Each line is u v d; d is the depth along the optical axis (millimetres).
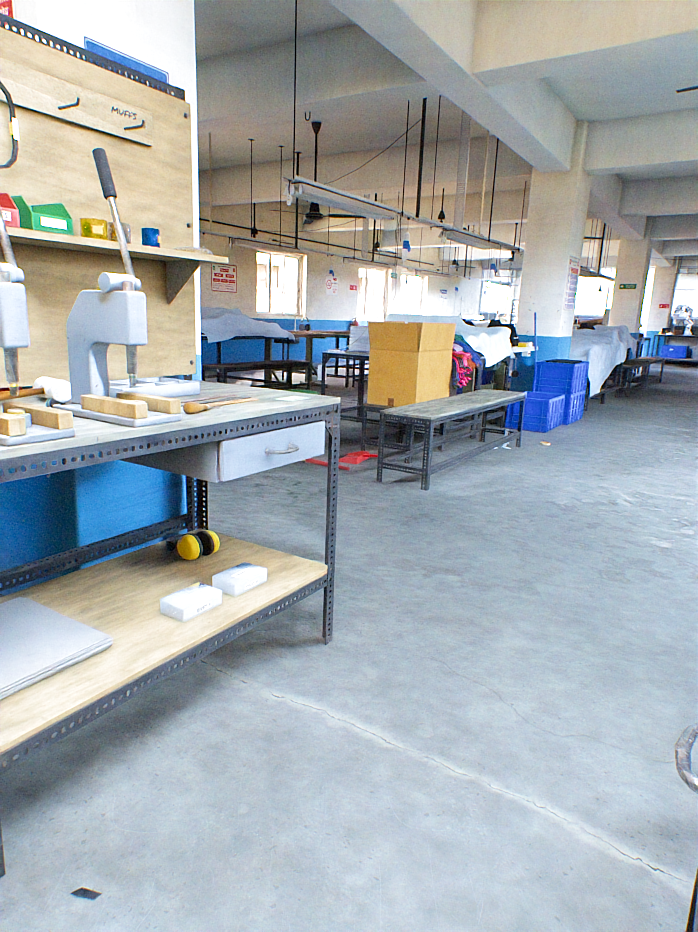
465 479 4237
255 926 1117
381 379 4632
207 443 1526
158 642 1526
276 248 8252
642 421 7077
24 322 1125
